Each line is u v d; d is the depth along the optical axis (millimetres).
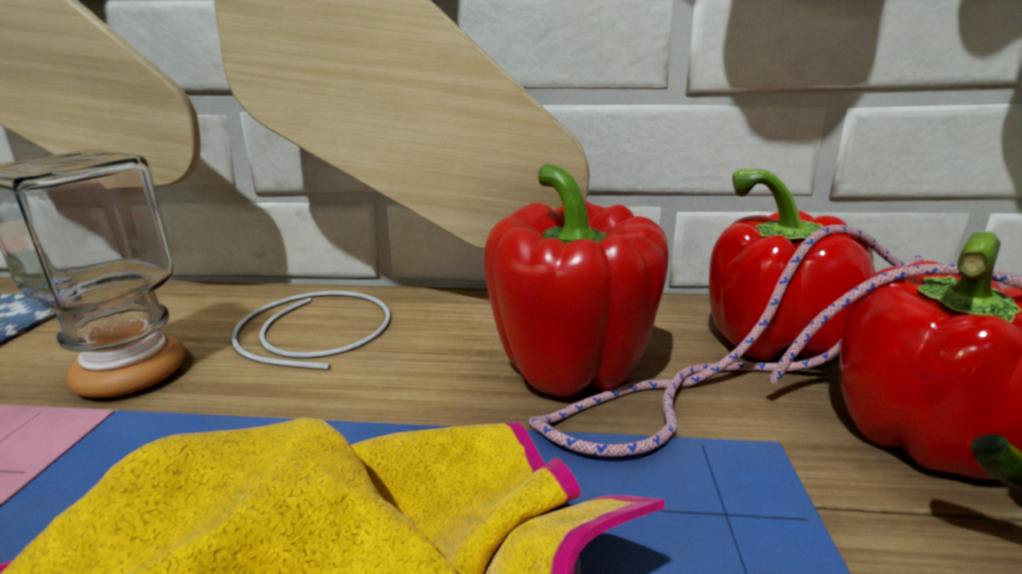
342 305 388
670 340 335
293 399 286
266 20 307
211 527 128
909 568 190
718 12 334
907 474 230
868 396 232
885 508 215
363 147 328
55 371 315
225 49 315
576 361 256
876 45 332
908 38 329
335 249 418
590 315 242
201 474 144
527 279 243
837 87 344
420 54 306
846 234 285
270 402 284
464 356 322
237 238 422
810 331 252
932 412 211
